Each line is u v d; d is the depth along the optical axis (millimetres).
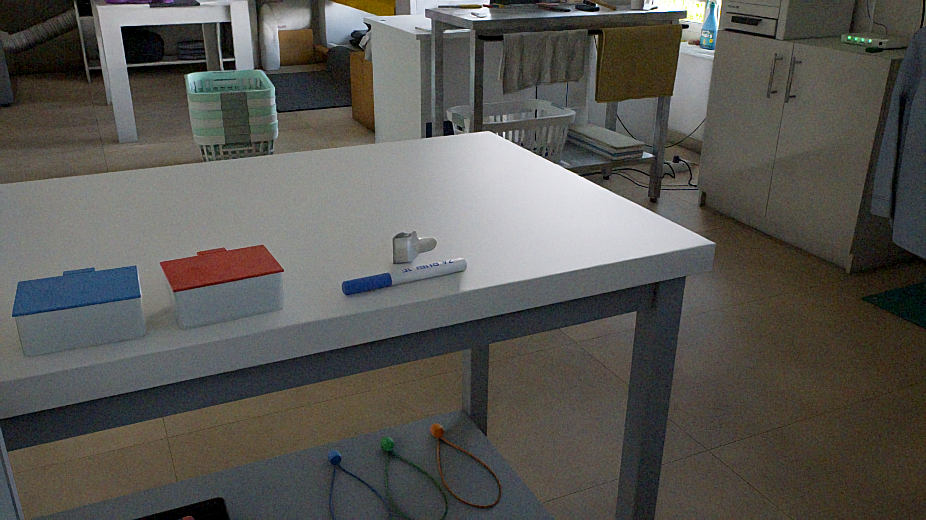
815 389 2241
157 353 706
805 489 1848
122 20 4408
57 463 1917
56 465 1910
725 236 3318
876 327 2585
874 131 2761
